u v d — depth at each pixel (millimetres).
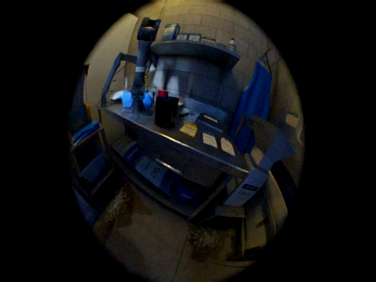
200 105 705
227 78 574
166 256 321
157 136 264
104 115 733
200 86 697
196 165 298
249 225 380
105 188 551
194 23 356
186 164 311
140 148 372
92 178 314
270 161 253
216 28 331
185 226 629
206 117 568
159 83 795
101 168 452
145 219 567
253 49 285
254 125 353
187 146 244
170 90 800
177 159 315
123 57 323
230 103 666
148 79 582
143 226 498
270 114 494
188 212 594
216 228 624
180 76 706
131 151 846
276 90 314
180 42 365
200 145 266
